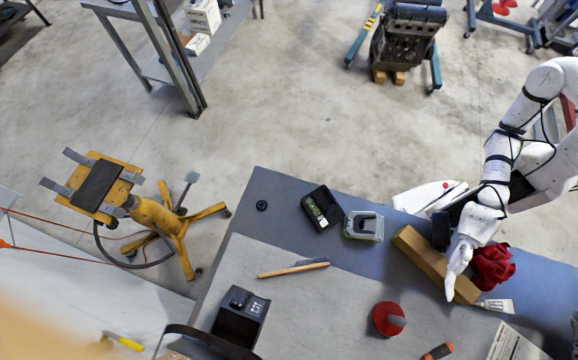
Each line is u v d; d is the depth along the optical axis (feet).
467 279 2.617
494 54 9.013
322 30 9.137
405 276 2.895
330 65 8.369
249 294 2.683
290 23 9.257
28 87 7.728
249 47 8.635
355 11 9.721
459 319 2.706
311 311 2.717
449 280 2.138
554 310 2.753
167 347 2.254
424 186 5.264
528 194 2.881
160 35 5.038
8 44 8.622
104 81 7.867
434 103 7.841
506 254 2.911
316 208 3.038
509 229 6.190
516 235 6.128
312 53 8.589
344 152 6.977
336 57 8.544
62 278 3.089
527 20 10.121
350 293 2.803
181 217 5.270
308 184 3.343
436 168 6.863
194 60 7.411
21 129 7.031
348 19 9.479
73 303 2.462
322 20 9.394
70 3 9.698
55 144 6.842
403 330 2.655
